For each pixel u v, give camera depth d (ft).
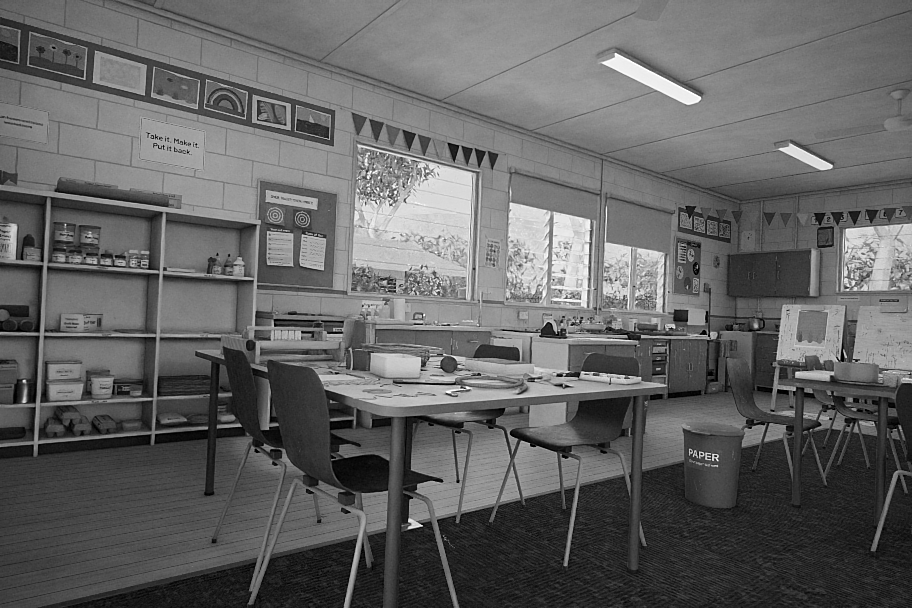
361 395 4.897
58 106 11.697
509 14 12.363
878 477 8.615
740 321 29.359
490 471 10.885
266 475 10.003
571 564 6.900
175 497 8.670
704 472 9.332
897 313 18.493
